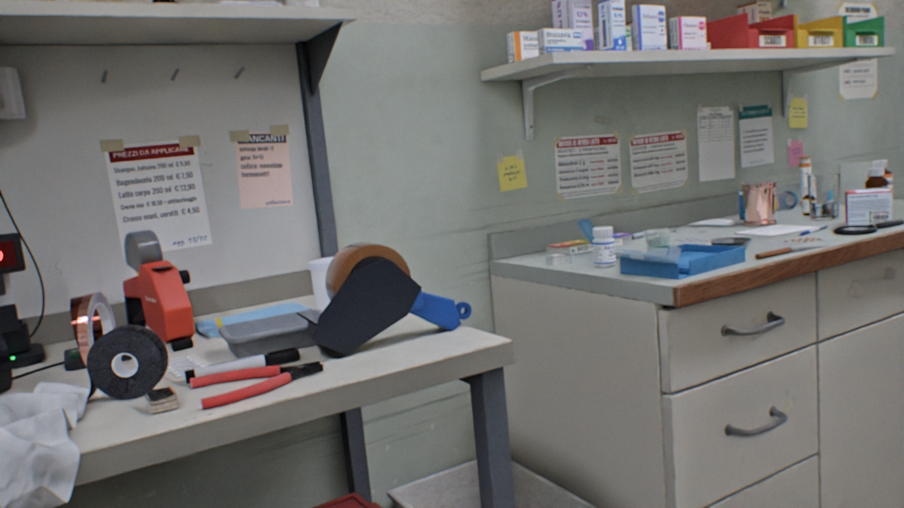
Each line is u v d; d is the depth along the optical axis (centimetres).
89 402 82.6
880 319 151.4
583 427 140.9
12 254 98.5
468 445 162.8
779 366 134.5
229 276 130.7
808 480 142.4
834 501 147.9
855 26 198.9
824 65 198.0
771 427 127.2
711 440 126.1
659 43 156.5
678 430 121.5
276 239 134.7
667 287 116.2
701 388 123.6
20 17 94.5
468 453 163.0
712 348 124.3
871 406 152.2
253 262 132.8
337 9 115.2
